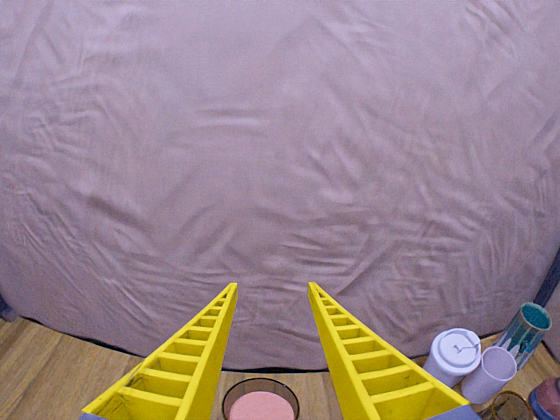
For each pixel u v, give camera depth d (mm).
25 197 285
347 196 302
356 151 283
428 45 236
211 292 347
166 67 236
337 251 329
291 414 251
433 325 401
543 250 359
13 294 371
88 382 316
